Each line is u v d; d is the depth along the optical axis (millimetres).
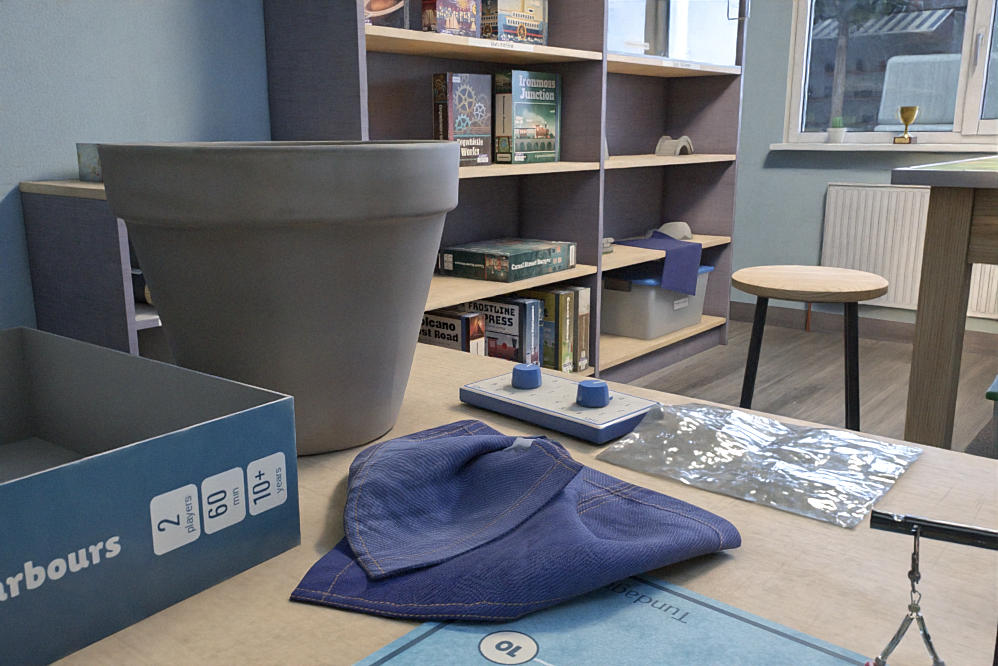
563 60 3006
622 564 421
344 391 607
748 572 459
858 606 427
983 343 3907
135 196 552
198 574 437
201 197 531
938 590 442
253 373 586
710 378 3545
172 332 607
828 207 4177
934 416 1650
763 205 4420
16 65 1906
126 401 571
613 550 422
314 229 548
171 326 603
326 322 577
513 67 3168
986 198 1545
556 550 419
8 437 641
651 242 3769
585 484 564
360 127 2195
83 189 1762
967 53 3808
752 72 4341
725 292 4032
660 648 388
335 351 590
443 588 419
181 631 406
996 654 240
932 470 596
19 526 364
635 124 3868
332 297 572
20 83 1917
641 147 3935
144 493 407
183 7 2180
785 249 4389
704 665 376
